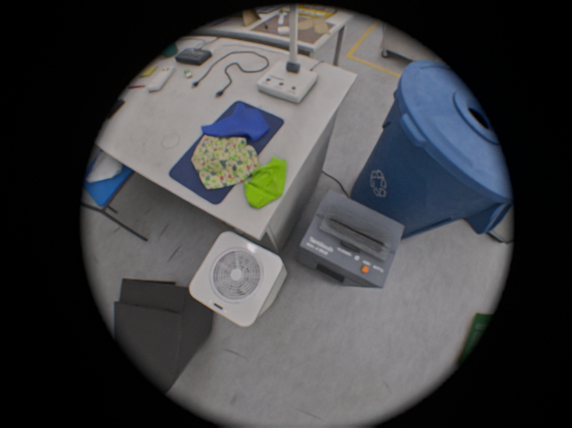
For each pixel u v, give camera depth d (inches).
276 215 26.35
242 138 22.94
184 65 29.48
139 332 27.27
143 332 27.32
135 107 26.26
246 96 26.68
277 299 46.13
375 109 66.36
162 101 26.47
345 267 28.04
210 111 25.68
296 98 25.21
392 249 29.03
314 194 55.02
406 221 37.01
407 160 26.77
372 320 45.04
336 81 28.22
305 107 26.16
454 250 50.86
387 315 45.42
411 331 44.22
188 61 28.78
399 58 79.00
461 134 21.06
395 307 46.03
